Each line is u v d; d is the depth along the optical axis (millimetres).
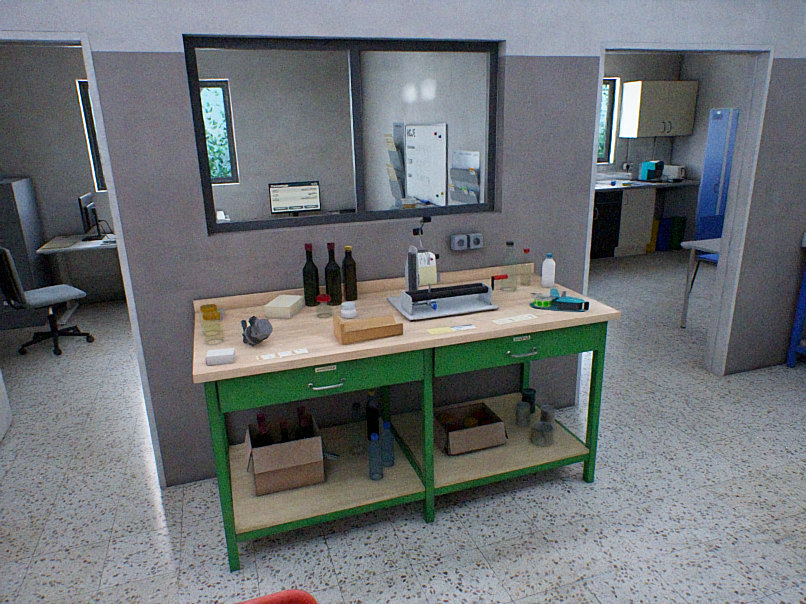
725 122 6424
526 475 2889
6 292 4471
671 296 5693
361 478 2581
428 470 2483
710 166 6685
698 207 6919
